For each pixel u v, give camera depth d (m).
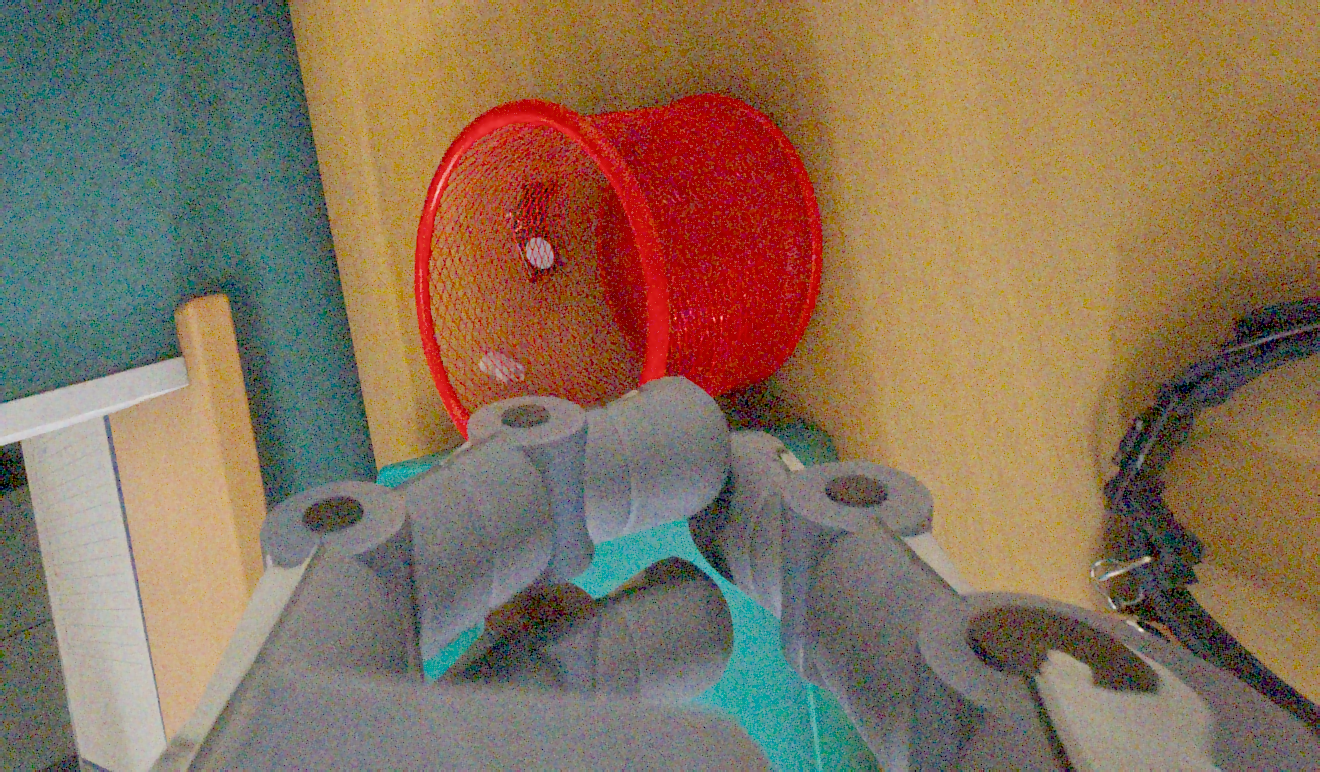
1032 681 0.070
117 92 0.420
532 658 0.114
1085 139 0.207
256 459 0.416
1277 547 0.200
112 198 0.411
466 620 0.101
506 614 0.122
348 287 0.469
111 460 0.570
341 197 0.463
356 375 0.479
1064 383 0.217
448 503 0.101
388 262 0.438
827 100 0.258
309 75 0.471
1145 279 0.203
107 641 0.626
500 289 0.378
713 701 0.316
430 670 0.395
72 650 0.703
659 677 0.119
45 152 0.395
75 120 0.406
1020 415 0.225
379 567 0.091
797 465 0.123
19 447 3.437
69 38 0.409
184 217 0.431
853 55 0.249
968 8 0.222
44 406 0.376
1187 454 0.204
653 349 0.210
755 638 0.299
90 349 0.395
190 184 0.435
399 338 0.439
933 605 0.084
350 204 0.457
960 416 0.238
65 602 0.701
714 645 0.120
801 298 0.269
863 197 0.253
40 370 0.381
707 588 0.123
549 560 0.112
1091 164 0.207
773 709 0.296
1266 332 0.185
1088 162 0.207
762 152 0.273
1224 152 0.194
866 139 0.250
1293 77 0.189
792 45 0.264
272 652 0.075
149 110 0.428
